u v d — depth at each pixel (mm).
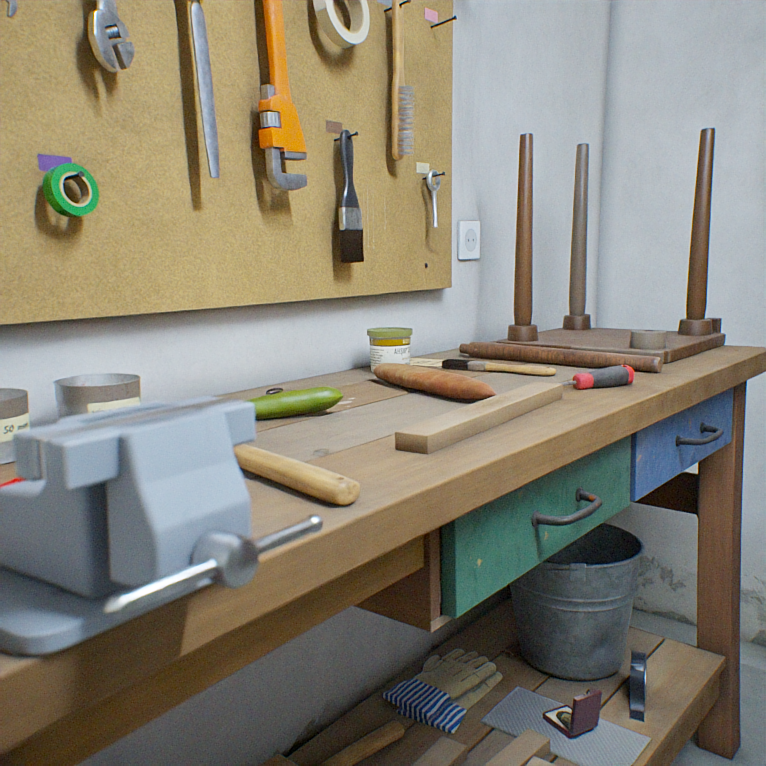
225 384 1357
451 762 1426
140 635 551
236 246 1304
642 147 2365
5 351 1071
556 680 1718
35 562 564
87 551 529
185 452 517
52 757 577
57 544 546
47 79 1053
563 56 2188
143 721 632
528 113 2073
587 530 1187
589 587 1645
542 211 2177
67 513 534
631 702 1626
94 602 531
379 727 1563
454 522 906
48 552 553
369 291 1575
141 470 492
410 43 1615
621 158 2404
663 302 2380
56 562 549
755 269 2228
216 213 1268
